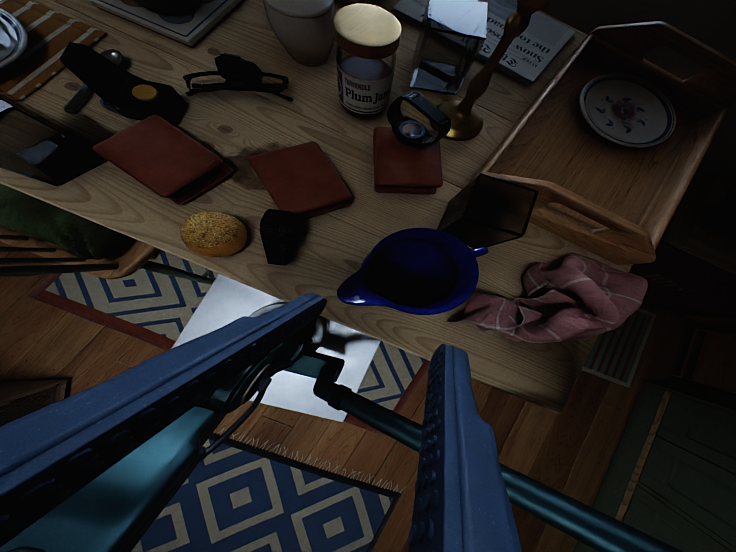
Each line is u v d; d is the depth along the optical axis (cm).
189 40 28.0
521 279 29.5
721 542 72.0
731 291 80.7
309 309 9.0
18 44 24.7
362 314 26.5
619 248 27.9
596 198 31.8
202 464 85.0
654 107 34.4
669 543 79.6
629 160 33.6
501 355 27.7
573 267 25.6
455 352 8.2
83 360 85.9
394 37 21.0
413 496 92.3
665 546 13.2
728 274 73.2
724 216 65.8
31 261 42.5
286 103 29.3
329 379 26.8
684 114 36.1
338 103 30.2
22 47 24.5
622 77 33.8
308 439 90.9
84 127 25.9
